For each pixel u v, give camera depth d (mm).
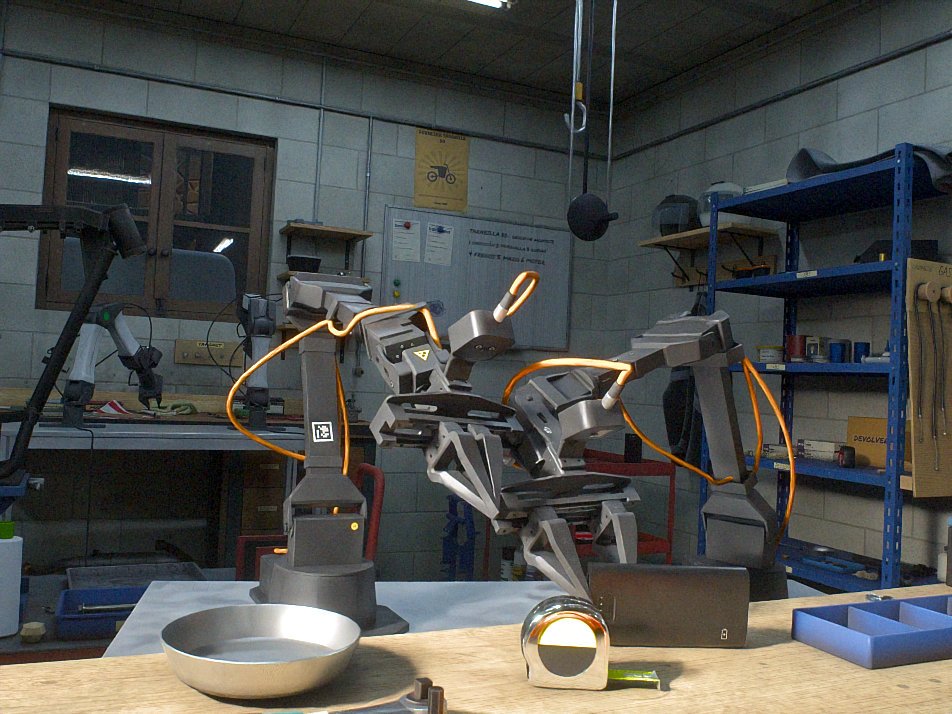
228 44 3947
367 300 1099
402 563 4291
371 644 713
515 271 4559
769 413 3636
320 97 4131
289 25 3938
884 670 701
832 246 3375
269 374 4018
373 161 4243
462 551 3981
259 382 3051
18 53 3550
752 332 3757
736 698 624
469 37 3986
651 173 4501
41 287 3673
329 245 4145
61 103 3646
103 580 2060
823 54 3466
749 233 3660
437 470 757
